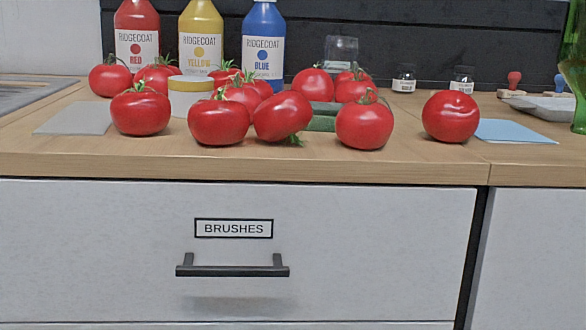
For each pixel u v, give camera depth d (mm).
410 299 633
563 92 1082
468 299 663
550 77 1185
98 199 563
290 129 586
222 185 569
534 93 1196
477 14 1128
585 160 619
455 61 1156
